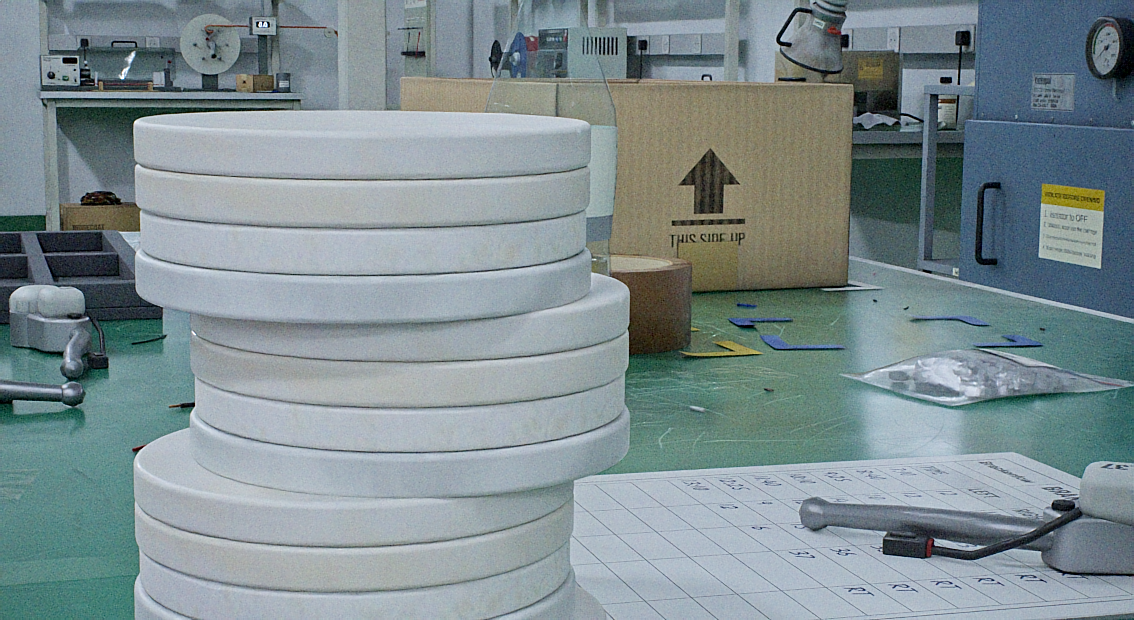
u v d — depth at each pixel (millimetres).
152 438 798
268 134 357
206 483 385
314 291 359
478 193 364
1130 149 3358
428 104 1548
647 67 7566
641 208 1296
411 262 361
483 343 373
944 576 588
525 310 376
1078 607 557
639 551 614
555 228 383
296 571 372
